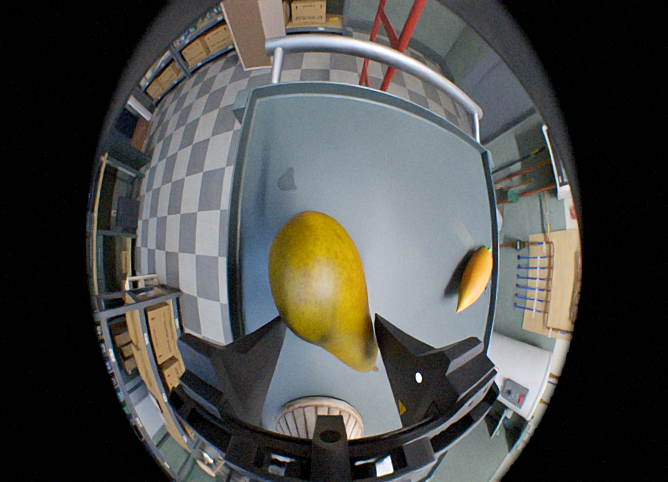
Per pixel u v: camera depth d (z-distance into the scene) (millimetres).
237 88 1014
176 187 900
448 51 1057
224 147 980
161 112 850
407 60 136
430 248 161
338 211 152
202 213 935
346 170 155
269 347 81
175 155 903
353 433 117
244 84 1023
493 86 670
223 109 990
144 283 587
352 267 83
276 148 149
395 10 843
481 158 189
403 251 157
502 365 443
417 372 55
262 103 149
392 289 154
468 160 182
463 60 872
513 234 726
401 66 145
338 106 159
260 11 475
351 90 151
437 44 1057
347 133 158
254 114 147
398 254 156
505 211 826
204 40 631
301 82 138
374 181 158
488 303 174
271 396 132
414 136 168
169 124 886
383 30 1168
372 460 137
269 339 82
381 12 245
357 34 1204
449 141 177
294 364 139
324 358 143
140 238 769
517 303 600
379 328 101
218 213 954
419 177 165
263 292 140
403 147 165
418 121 171
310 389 138
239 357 52
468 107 158
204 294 904
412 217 161
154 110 811
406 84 1208
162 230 854
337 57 1138
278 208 146
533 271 437
